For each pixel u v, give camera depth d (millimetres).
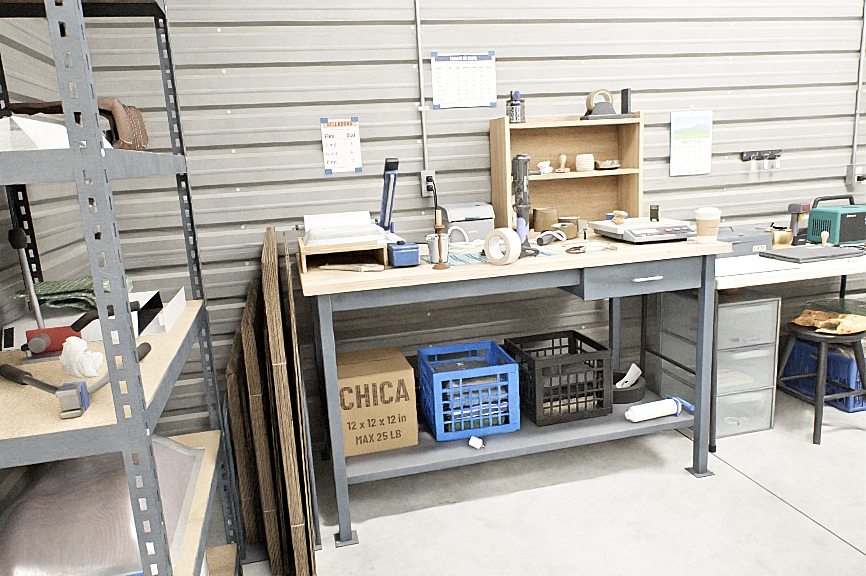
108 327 902
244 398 2034
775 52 2985
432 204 2726
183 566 1234
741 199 3090
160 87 2390
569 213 2839
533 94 2744
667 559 1943
